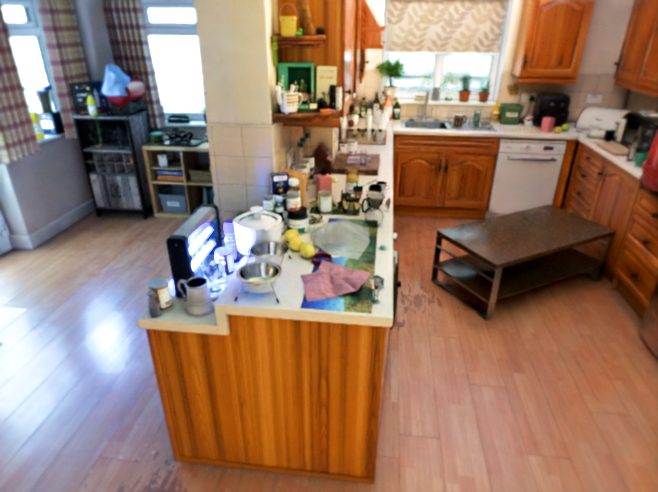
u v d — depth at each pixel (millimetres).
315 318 1628
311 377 1781
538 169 4316
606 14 4203
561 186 4360
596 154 3794
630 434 2254
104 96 4346
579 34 4019
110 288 3459
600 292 3434
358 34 3144
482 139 4259
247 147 2284
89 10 4382
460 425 2300
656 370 2669
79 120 4316
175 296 1881
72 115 4330
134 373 2629
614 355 2787
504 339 2923
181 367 1845
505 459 2123
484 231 3358
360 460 1956
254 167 2327
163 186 4804
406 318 3125
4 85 3519
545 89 4540
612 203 3486
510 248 3109
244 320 1697
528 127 4431
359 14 3125
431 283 3543
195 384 1878
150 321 1731
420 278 3610
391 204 2563
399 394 2489
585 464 2101
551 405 2422
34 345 2852
